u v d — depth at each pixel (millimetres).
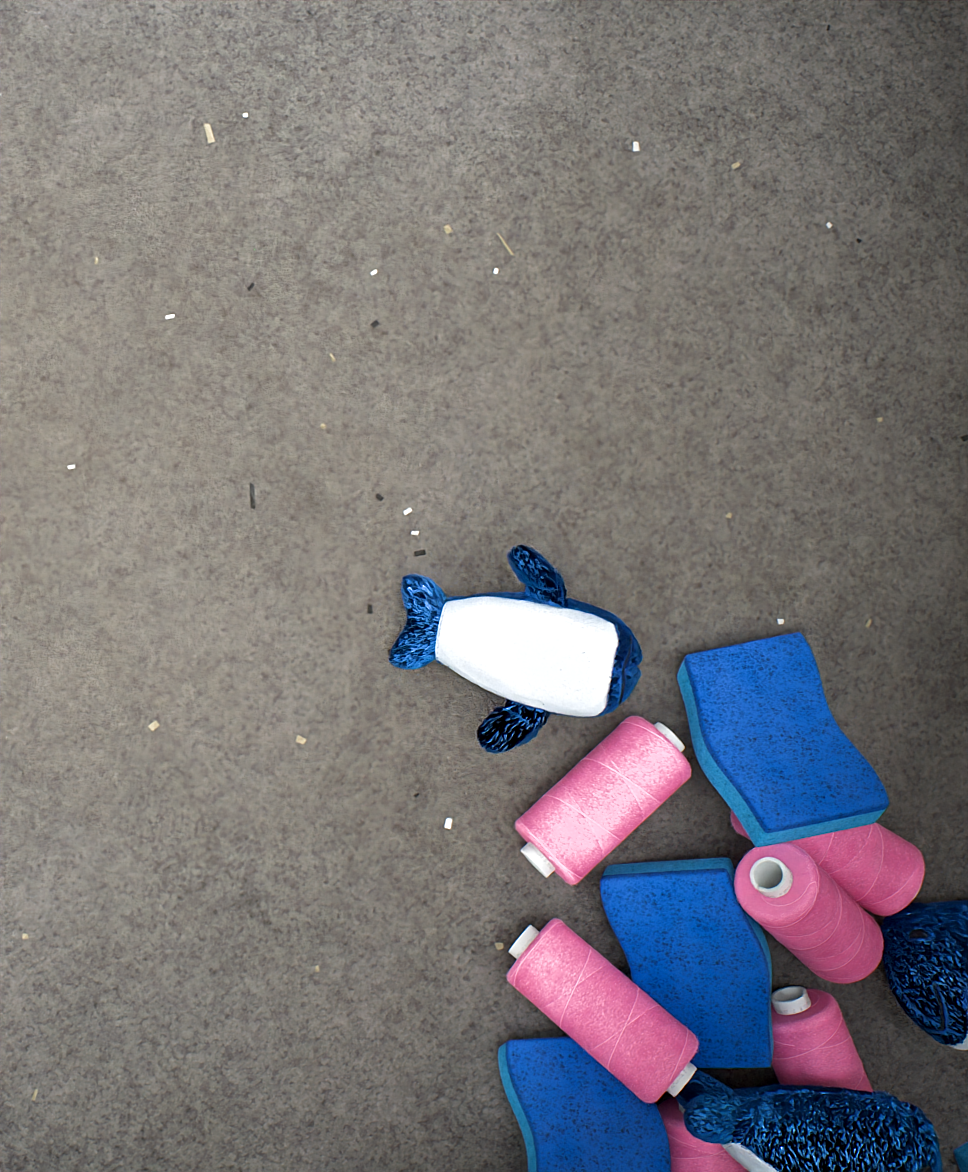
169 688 823
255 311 841
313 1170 803
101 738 821
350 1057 808
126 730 821
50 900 813
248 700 823
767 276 846
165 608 827
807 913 741
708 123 853
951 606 832
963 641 831
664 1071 741
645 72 855
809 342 844
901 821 822
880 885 779
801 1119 731
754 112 854
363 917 815
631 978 814
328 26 855
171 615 827
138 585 828
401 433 837
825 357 843
